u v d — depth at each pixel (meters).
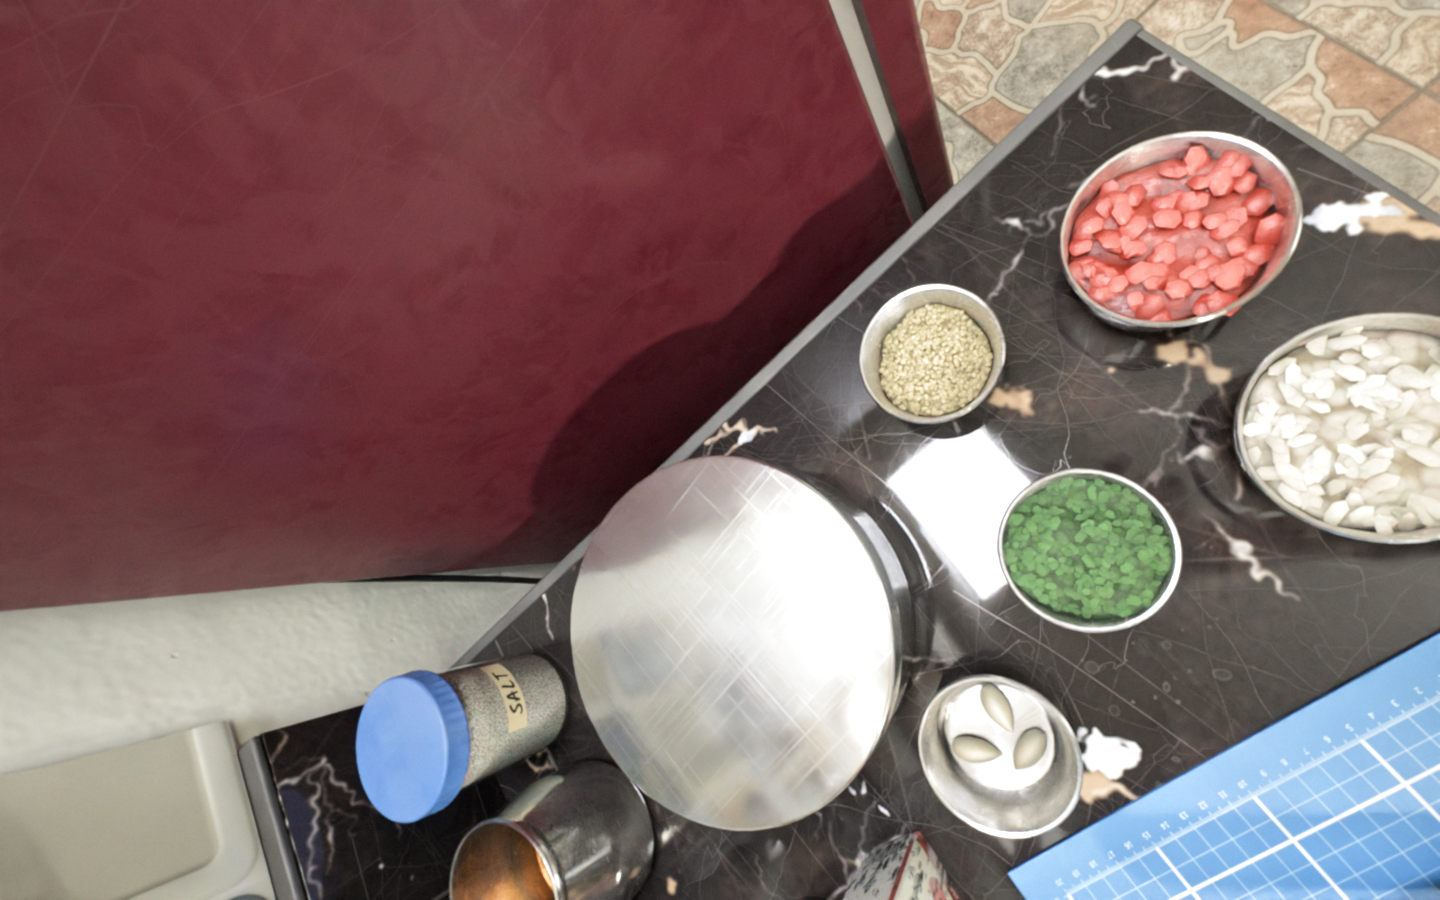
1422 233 0.270
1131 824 0.290
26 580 0.297
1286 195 0.258
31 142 0.182
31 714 0.319
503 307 0.337
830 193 0.429
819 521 0.302
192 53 0.187
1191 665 0.288
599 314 0.388
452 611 0.567
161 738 0.347
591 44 0.253
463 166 0.262
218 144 0.208
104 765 0.323
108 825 0.309
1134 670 0.297
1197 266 0.273
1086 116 0.334
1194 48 0.989
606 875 0.351
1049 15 1.093
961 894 0.319
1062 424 0.323
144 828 0.318
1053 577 0.287
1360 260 0.278
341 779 0.386
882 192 0.466
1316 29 0.924
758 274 0.456
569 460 0.507
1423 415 0.235
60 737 0.322
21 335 0.218
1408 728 0.253
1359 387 0.240
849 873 0.345
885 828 0.339
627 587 0.347
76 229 0.204
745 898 0.370
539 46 0.242
